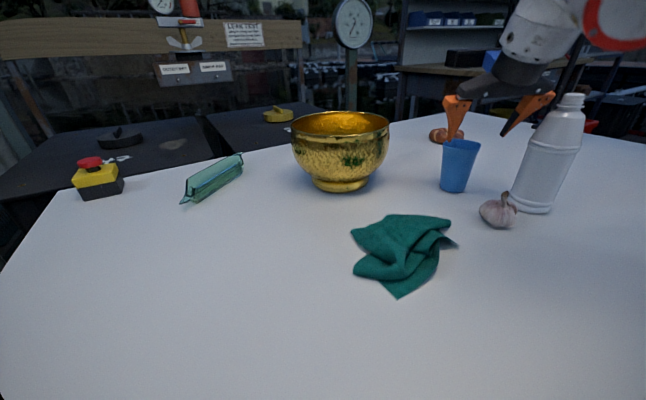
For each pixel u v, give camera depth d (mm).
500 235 418
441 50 2074
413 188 562
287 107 1511
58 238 450
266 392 238
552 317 293
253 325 296
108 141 937
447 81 1670
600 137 806
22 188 693
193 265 382
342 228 448
